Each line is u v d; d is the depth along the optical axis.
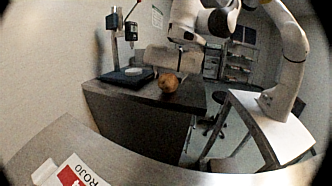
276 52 1.709
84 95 0.489
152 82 0.455
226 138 1.126
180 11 0.223
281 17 0.125
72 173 0.091
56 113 0.323
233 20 0.189
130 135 0.471
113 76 0.456
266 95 0.296
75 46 0.371
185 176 0.120
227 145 1.021
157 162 0.145
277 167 0.092
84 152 0.142
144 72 0.509
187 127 0.321
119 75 0.468
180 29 0.242
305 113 0.591
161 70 0.663
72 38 0.339
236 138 1.093
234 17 0.191
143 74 0.475
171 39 0.279
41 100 0.244
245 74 2.915
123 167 0.132
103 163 0.132
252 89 2.693
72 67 0.386
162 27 1.418
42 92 0.247
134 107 0.367
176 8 0.223
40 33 0.172
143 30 0.952
